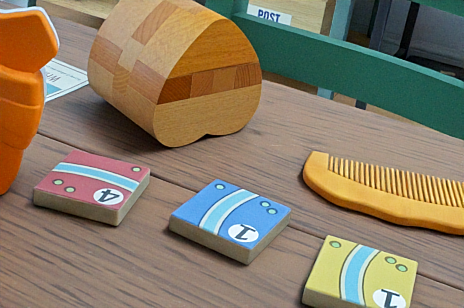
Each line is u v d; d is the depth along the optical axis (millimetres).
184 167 397
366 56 714
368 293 304
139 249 327
